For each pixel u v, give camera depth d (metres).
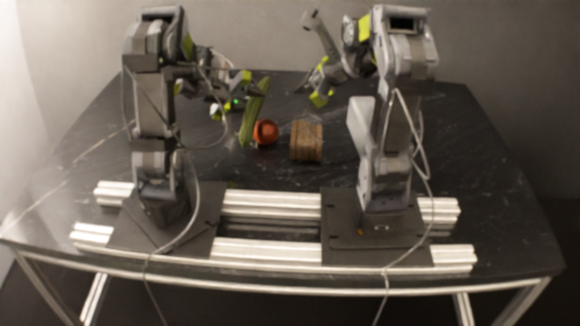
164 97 0.598
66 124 1.741
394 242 0.663
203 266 0.683
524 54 1.359
